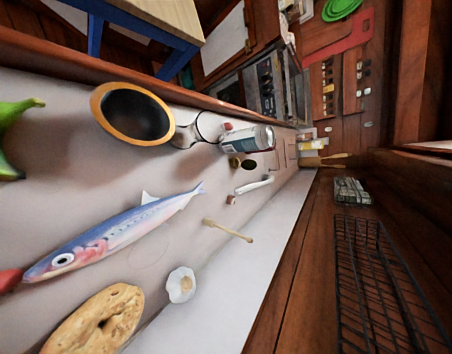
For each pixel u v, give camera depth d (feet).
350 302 0.635
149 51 3.335
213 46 2.878
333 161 3.366
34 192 0.398
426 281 0.680
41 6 2.079
